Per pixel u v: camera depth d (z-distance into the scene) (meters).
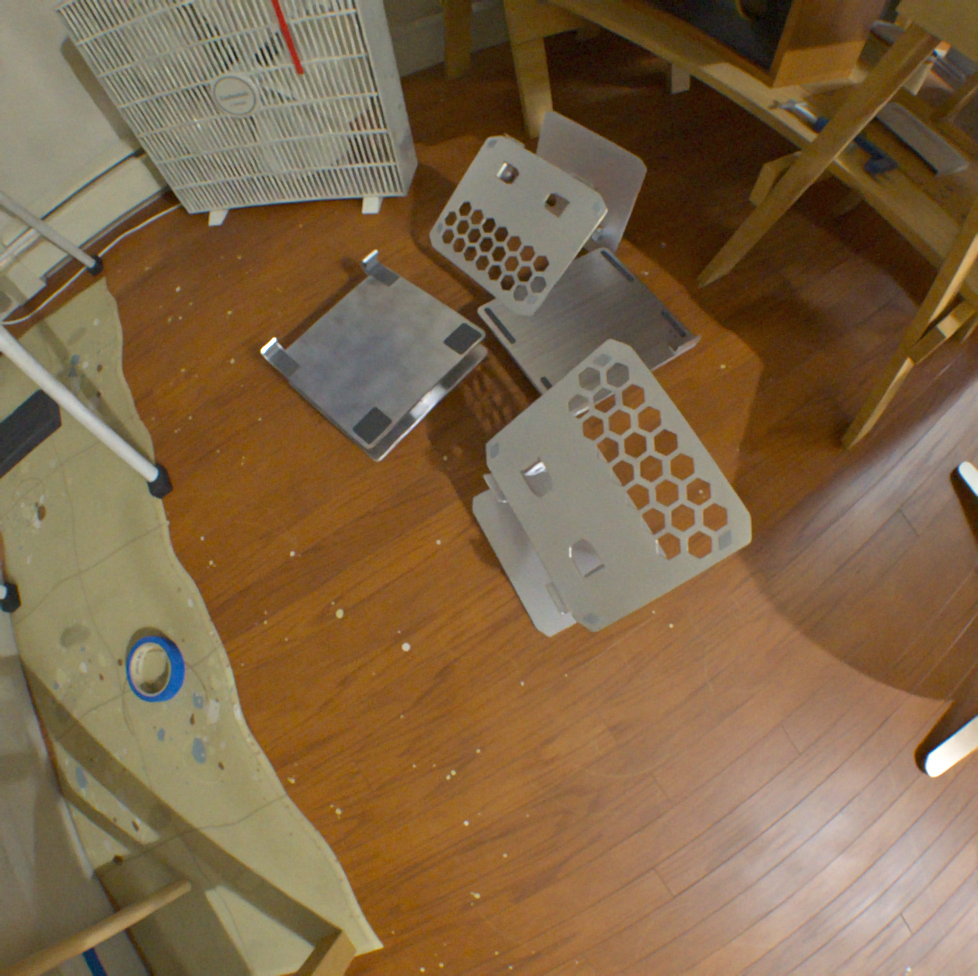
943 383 0.702
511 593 0.663
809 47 0.489
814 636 0.605
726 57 0.577
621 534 0.517
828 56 0.514
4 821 0.479
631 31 0.619
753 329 0.759
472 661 0.640
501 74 1.053
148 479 0.723
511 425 0.592
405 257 0.858
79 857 0.558
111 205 0.903
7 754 0.552
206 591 0.697
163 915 0.542
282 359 0.743
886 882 0.480
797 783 0.547
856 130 0.417
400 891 0.550
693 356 0.750
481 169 0.726
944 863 0.471
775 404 0.715
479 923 0.530
